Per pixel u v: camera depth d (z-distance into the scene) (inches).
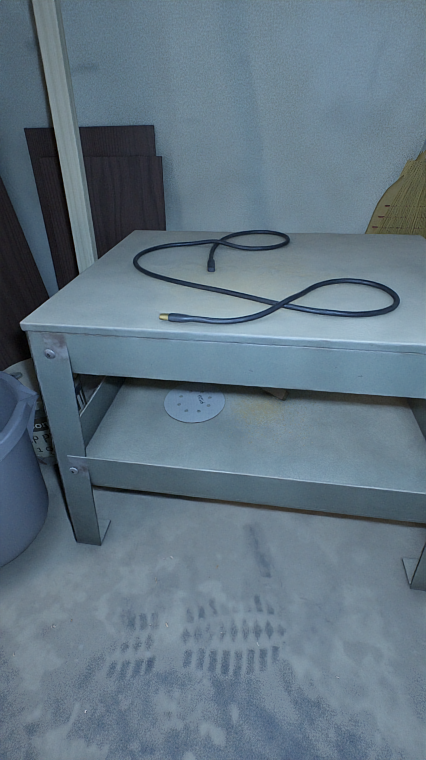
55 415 18.35
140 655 19.77
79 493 21.83
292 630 20.57
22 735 17.29
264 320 14.99
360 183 34.69
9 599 22.24
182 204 38.32
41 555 24.45
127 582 22.90
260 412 26.06
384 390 14.81
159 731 17.30
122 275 19.69
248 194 36.76
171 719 17.64
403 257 21.14
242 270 19.93
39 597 22.29
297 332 14.10
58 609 21.72
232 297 16.97
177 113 33.28
